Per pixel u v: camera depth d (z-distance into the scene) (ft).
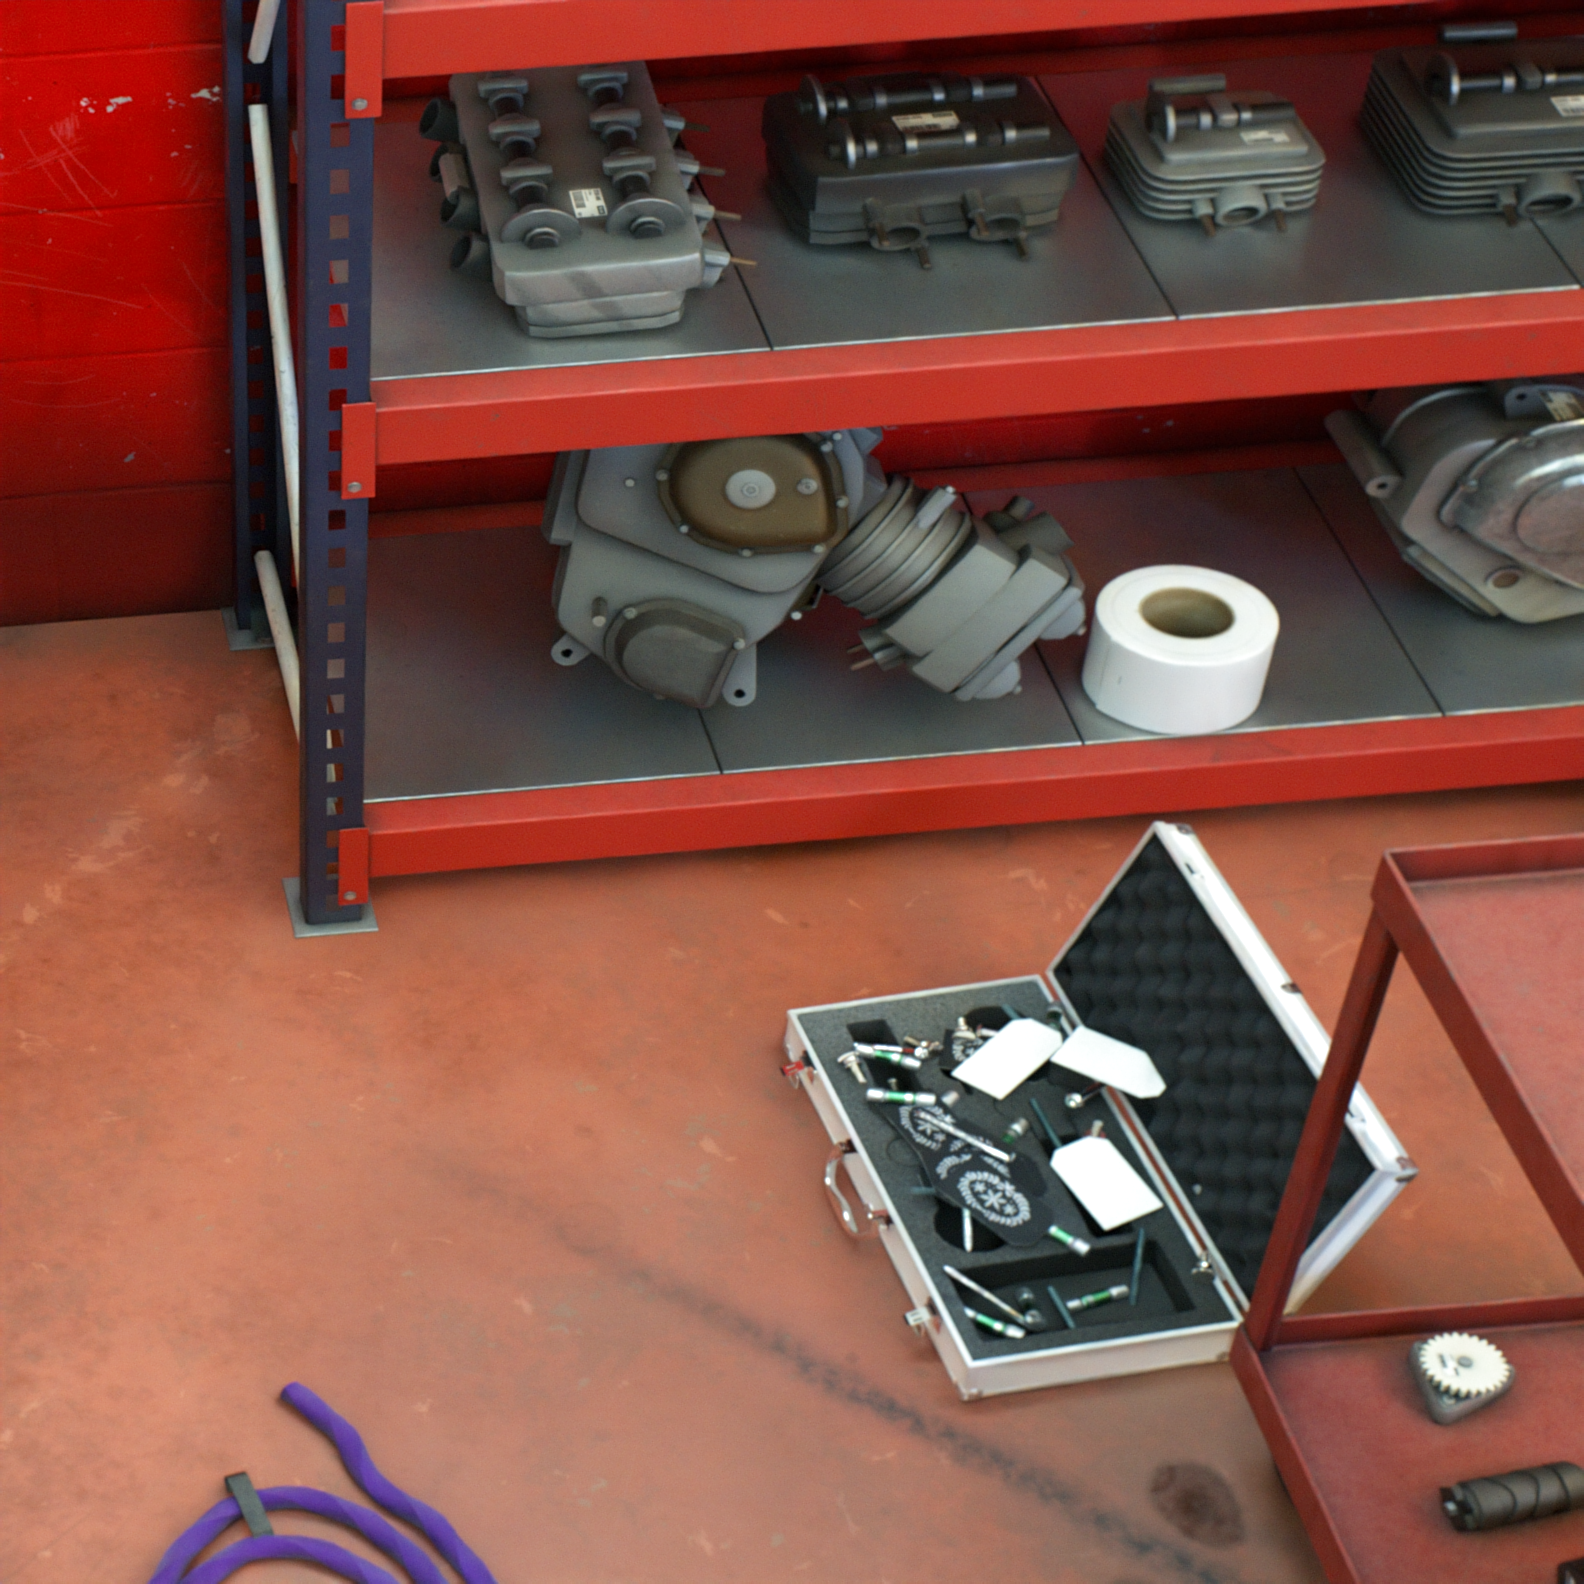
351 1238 10.814
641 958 11.662
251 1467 10.202
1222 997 10.578
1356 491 12.710
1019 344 10.412
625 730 11.847
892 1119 10.846
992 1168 10.625
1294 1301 10.263
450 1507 10.088
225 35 11.129
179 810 12.228
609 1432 10.268
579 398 10.284
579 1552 9.970
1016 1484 10.114
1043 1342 10.261
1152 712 11.736
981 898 11.838
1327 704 11.877
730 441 11.203
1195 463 12.851
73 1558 9.988
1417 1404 9.763
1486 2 11.660
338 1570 9.902
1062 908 11.797
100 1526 10.064
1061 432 12.811
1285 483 12.752
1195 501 12.687
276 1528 10.047
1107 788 11.703
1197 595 11.834
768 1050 11.351
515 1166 11.013
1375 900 8.541
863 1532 10.003
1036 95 10.888
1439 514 11.643
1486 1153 10.986
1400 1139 11.033
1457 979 8.157
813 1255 10.733
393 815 11.567
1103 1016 11.096
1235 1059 10.485
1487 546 11.744
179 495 12.603
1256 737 11.765
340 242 9.793
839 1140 10.989
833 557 11.562
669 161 10.638
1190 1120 10.677
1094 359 10.376
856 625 12.222
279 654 12.250
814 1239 10.778
